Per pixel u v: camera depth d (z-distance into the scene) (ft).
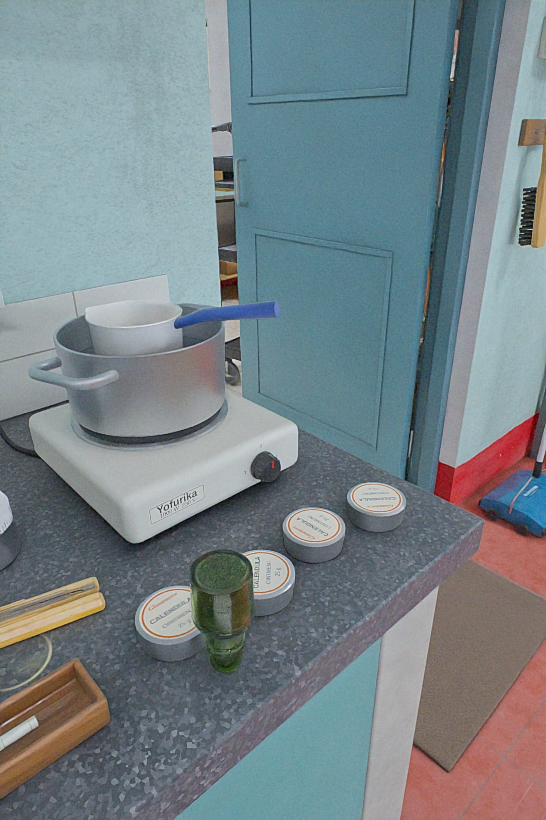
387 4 4.617
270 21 5.555
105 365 1.630
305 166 5.806
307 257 6.193
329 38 5.121
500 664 4.399
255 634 1.386
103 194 2.416
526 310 5.794
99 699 1.152
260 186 6.389
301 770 1.702
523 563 5.458
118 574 1.578
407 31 4.551
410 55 4.609
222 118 13.433
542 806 3.504
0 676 1.285
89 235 2.434
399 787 2.466
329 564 1.607
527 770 3.701
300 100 5.573
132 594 1.509
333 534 1.616
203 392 1.790
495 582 5.188
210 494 1.738
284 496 1.907
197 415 1.805
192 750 1.128
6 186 2.152
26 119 2.123
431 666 4.400
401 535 1.719
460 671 4.357
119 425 1.730
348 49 5.013
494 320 5.370
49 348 2.454
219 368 1.846
